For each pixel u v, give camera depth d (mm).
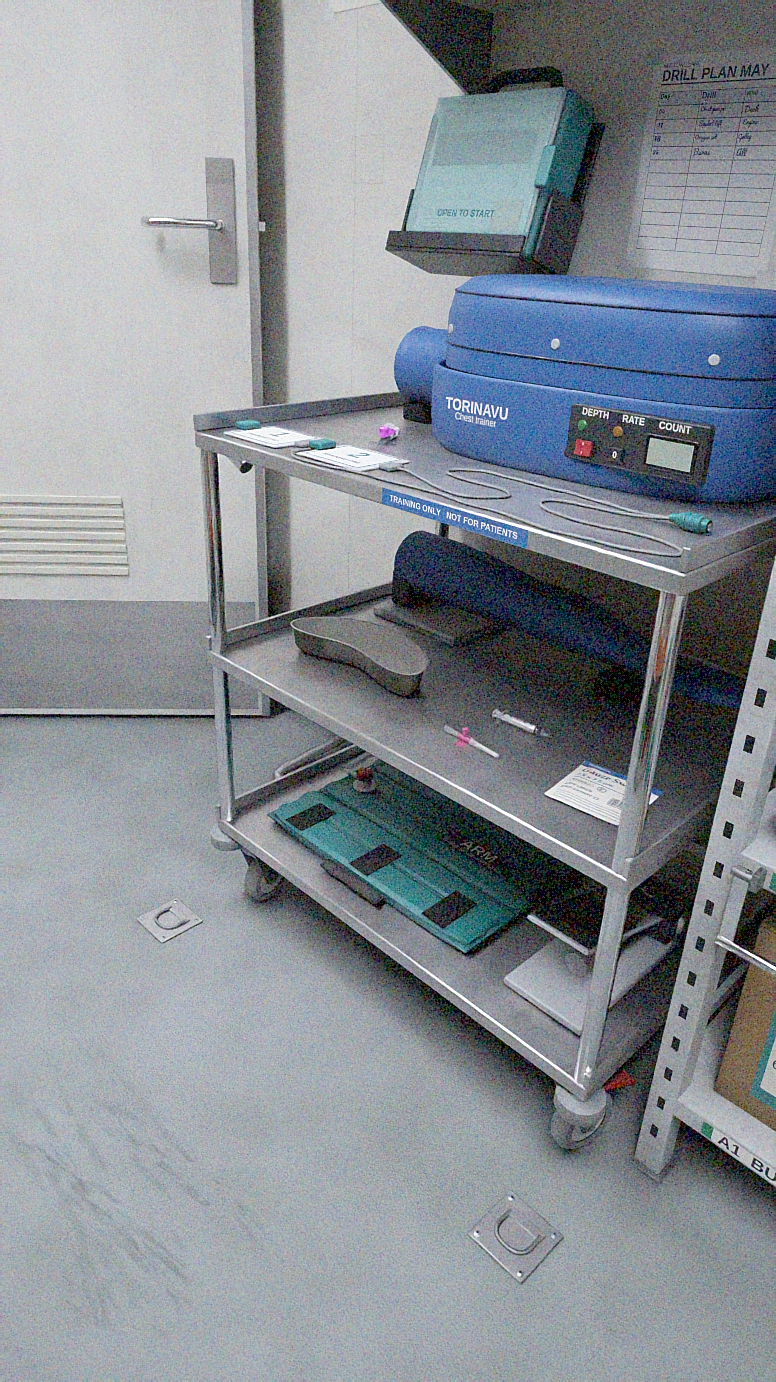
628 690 1242
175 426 1852
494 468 1082
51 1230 1050
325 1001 1381
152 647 2065
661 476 944
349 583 1938
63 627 2030
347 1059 1286
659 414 942
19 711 2117
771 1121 1042
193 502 1924
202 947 1475
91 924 1513
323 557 1975
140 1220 1065
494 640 1430
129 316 1755
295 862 1393
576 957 1165
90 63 1571
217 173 1652
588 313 963
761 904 1309
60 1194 1090
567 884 1369
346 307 1709
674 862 1428
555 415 1012
